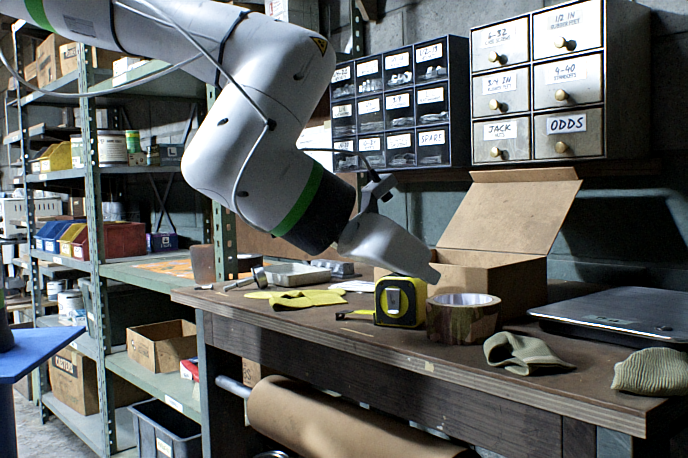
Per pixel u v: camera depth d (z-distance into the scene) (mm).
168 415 2199
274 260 2095
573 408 600
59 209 3779
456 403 768
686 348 702
